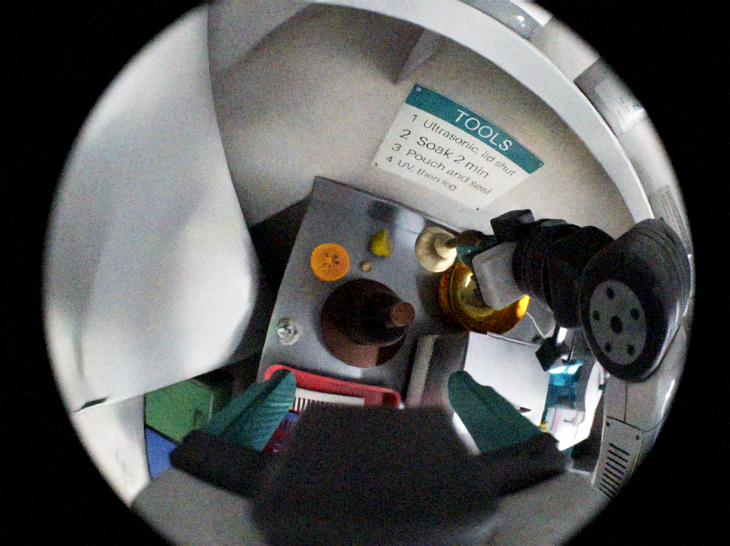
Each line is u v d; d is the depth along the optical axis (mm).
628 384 63
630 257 56
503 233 200
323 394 465
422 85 241
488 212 472
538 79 58
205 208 192
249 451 53
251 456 51
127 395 154
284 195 585
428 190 463
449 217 532
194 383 703
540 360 177
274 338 473
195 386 700
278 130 369
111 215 69
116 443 365
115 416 417
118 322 99
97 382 83
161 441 578
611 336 75
